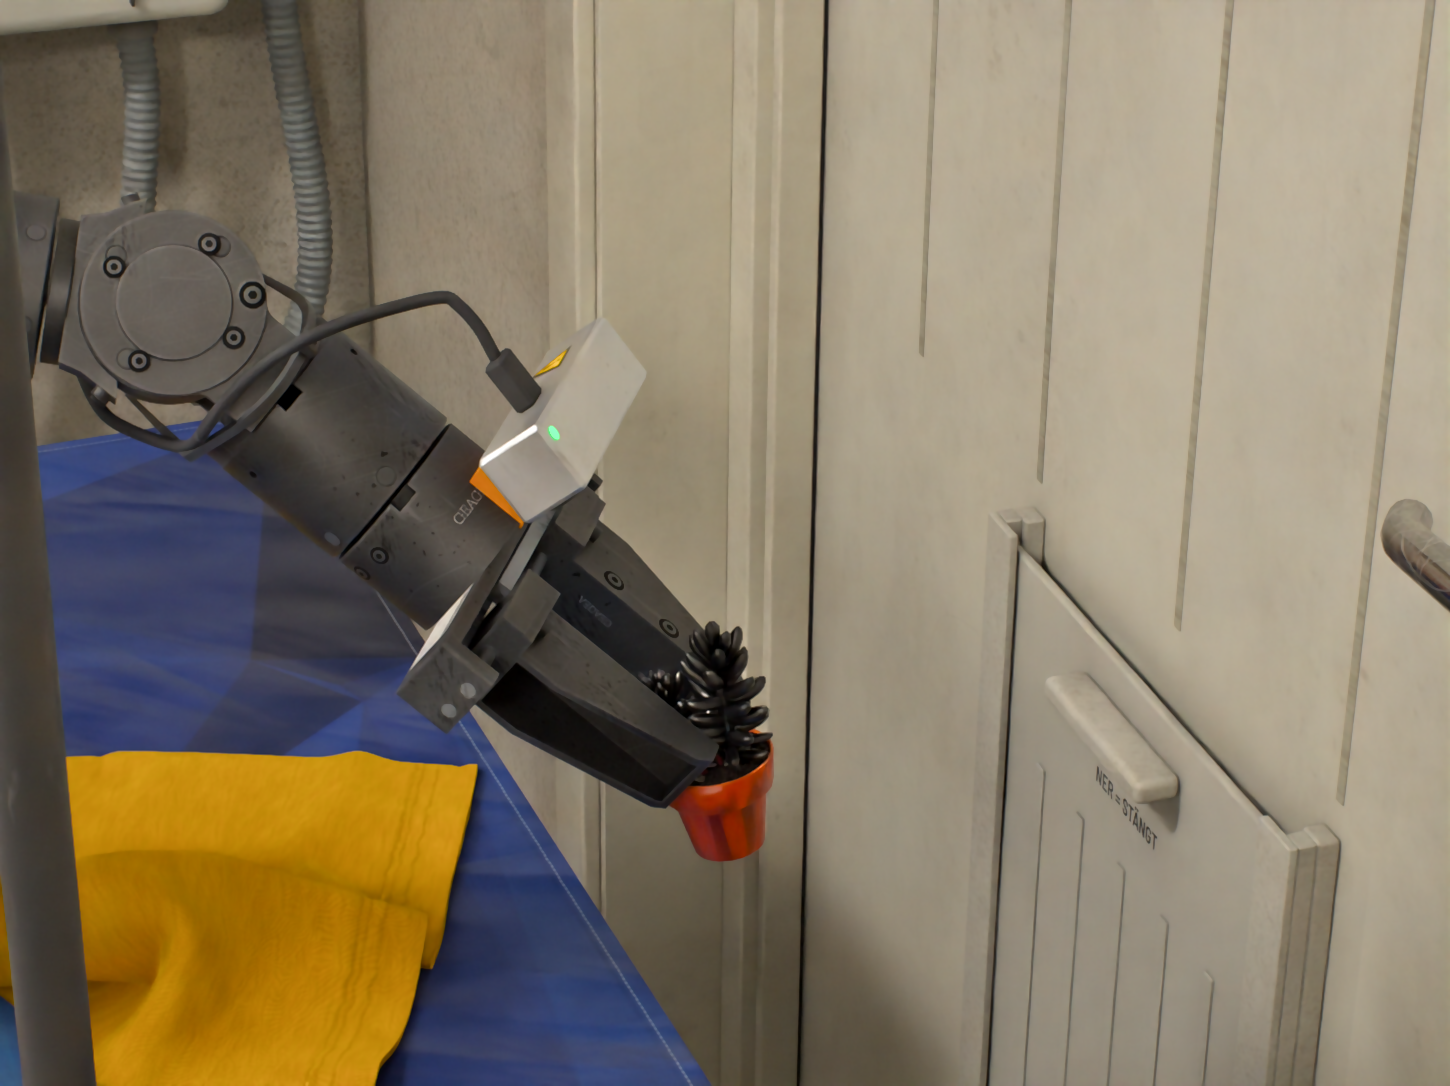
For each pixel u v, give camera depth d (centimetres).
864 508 187.1
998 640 164.4
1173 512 149.0
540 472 103.5
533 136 198.5
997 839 169.1
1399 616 130.9
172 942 123.0
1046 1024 167.4
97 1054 122.0
